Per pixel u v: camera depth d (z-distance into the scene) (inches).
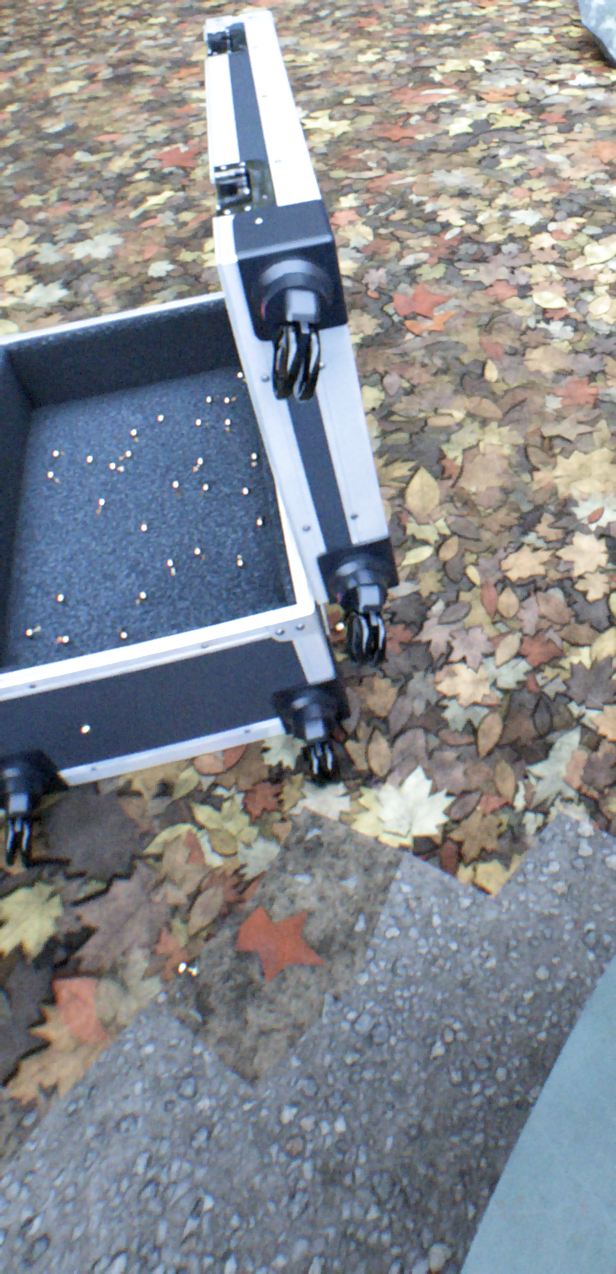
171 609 33.78
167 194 69.13
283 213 23.61
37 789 27.59
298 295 21.62
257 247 22.15
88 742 28.77
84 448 41.07
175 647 27.94
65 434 41.81
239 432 42.71
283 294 21.61
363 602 27.77
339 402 25.55
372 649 27.77
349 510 27.85
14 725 26.94
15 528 36.49
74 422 42.54
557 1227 8.18
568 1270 7.90
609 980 11.04
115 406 43.74
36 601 33.36
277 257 22.31
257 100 30.60
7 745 27.28
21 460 39.68
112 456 40.79
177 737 30.44
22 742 27.49
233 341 46.34
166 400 44.41
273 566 36.06
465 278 60.00
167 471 40.20
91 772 29.58
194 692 29.52
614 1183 8.53
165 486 39.42
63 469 39.78
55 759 28.57
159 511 38.12
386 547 29.19
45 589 33.90
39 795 27.55
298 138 27.84
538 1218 8.24
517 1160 8.70
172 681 28.80
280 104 30.14
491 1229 8.15
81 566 35.12
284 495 26.51
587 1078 9.52
